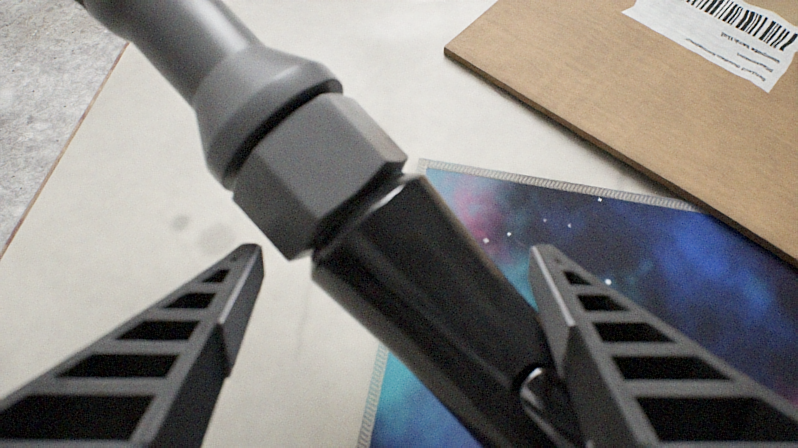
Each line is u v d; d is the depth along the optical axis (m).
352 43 0.280
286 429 0.192
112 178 0.239
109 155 0.245
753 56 0.275
